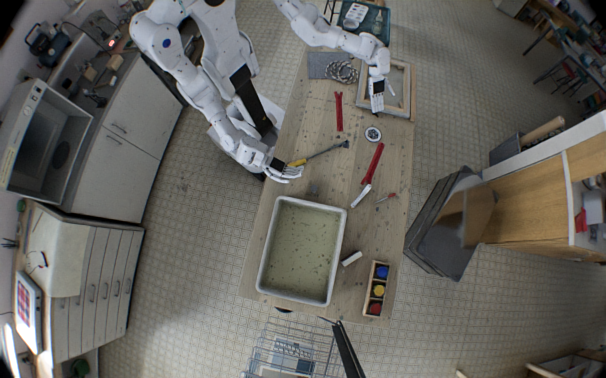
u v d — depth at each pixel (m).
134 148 1.365
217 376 1.398
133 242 1.435
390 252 0.874
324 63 1.086
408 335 1.461
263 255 0.819
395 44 2.077
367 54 0.762
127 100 1.182
